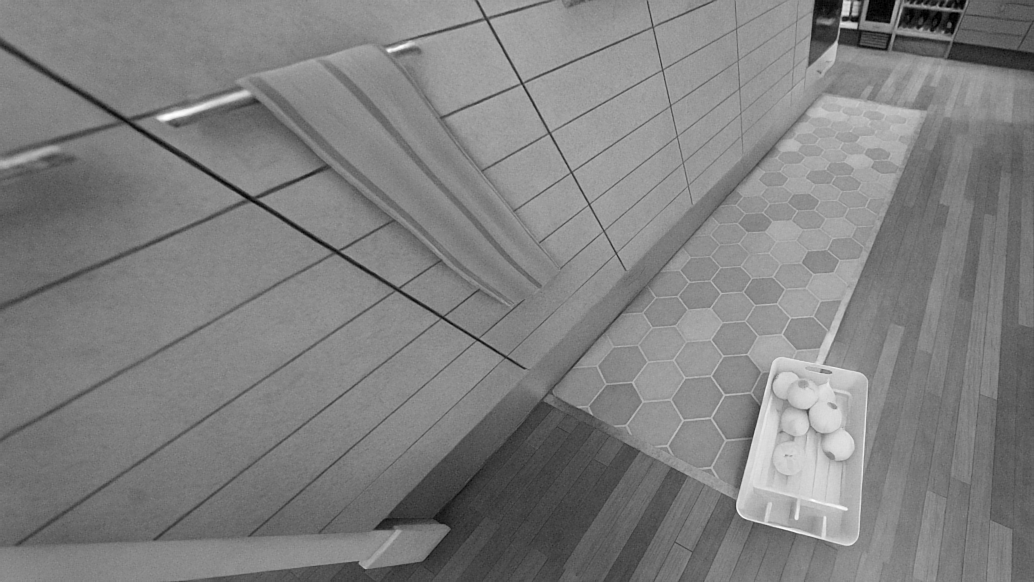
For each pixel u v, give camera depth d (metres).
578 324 0.843
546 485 0.715
